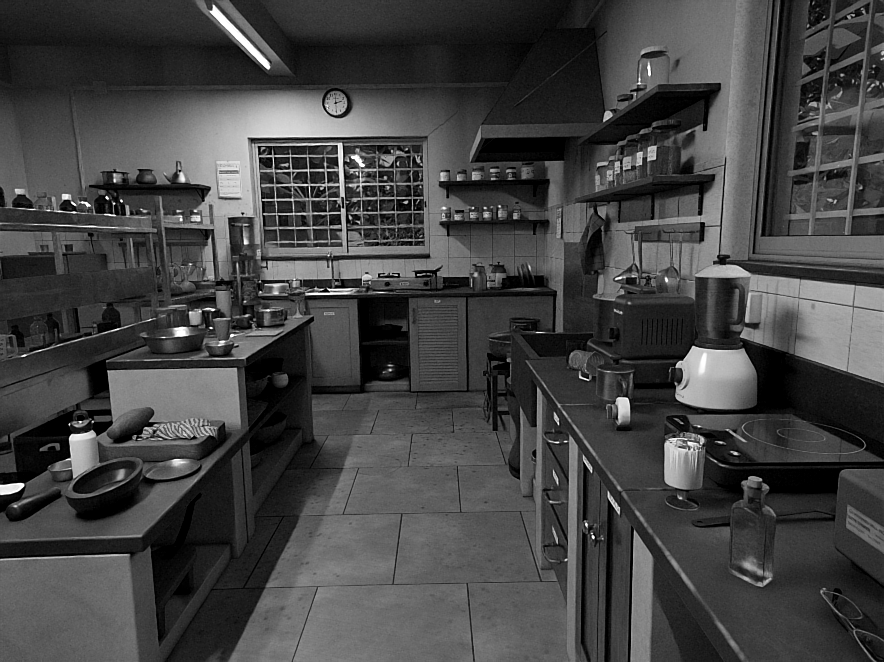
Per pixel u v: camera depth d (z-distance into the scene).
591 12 3.596
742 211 1.992
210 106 5.076
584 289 3.823
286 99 5.071
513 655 1.811
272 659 1.817
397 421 4.119
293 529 2.614
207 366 2.377
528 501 2.845
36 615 1.582
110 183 4.946
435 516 2.709
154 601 1.690
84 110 5.075
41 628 1.587
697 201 2.166
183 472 1.960
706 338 1.546
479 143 3.503
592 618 1.484
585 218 3.784
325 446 3.648
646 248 2.694
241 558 2.388
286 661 1.807
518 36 4.851
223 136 5.116
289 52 4.842
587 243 3.283
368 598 2.106
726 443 1.152
